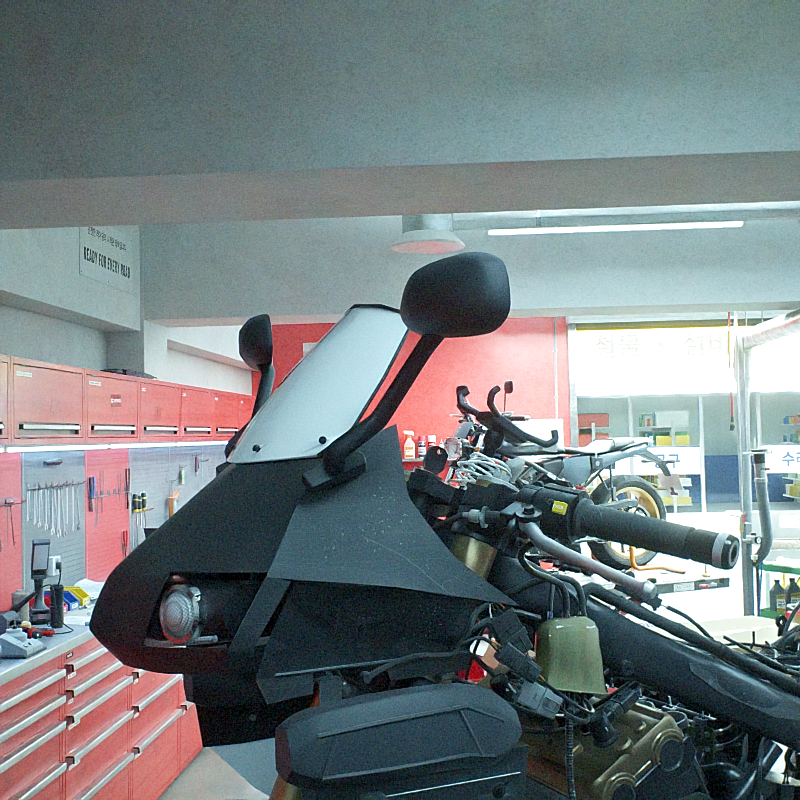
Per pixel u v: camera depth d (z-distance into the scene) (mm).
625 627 1291
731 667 1331
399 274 5877
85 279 5171
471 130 2671
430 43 2687
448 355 9524
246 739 1419
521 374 9467
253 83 2718
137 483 6391
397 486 1142
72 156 2749
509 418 6455
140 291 5987
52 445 4541
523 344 9475
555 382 9422
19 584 4763
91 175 2743
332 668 1114
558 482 1170
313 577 1085
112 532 5949
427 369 9534
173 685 5447
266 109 2713
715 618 9979
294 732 1052
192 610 1092
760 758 1330
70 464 5375
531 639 1537
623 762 1243
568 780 1212
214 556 1108
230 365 8879
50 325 5226
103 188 2853
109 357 5988
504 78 2669
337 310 5897
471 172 2759
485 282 986
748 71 2623
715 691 1307
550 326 9463
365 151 2690
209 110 2725
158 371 6220
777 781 1479
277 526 1105
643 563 7071
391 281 5879
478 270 989
